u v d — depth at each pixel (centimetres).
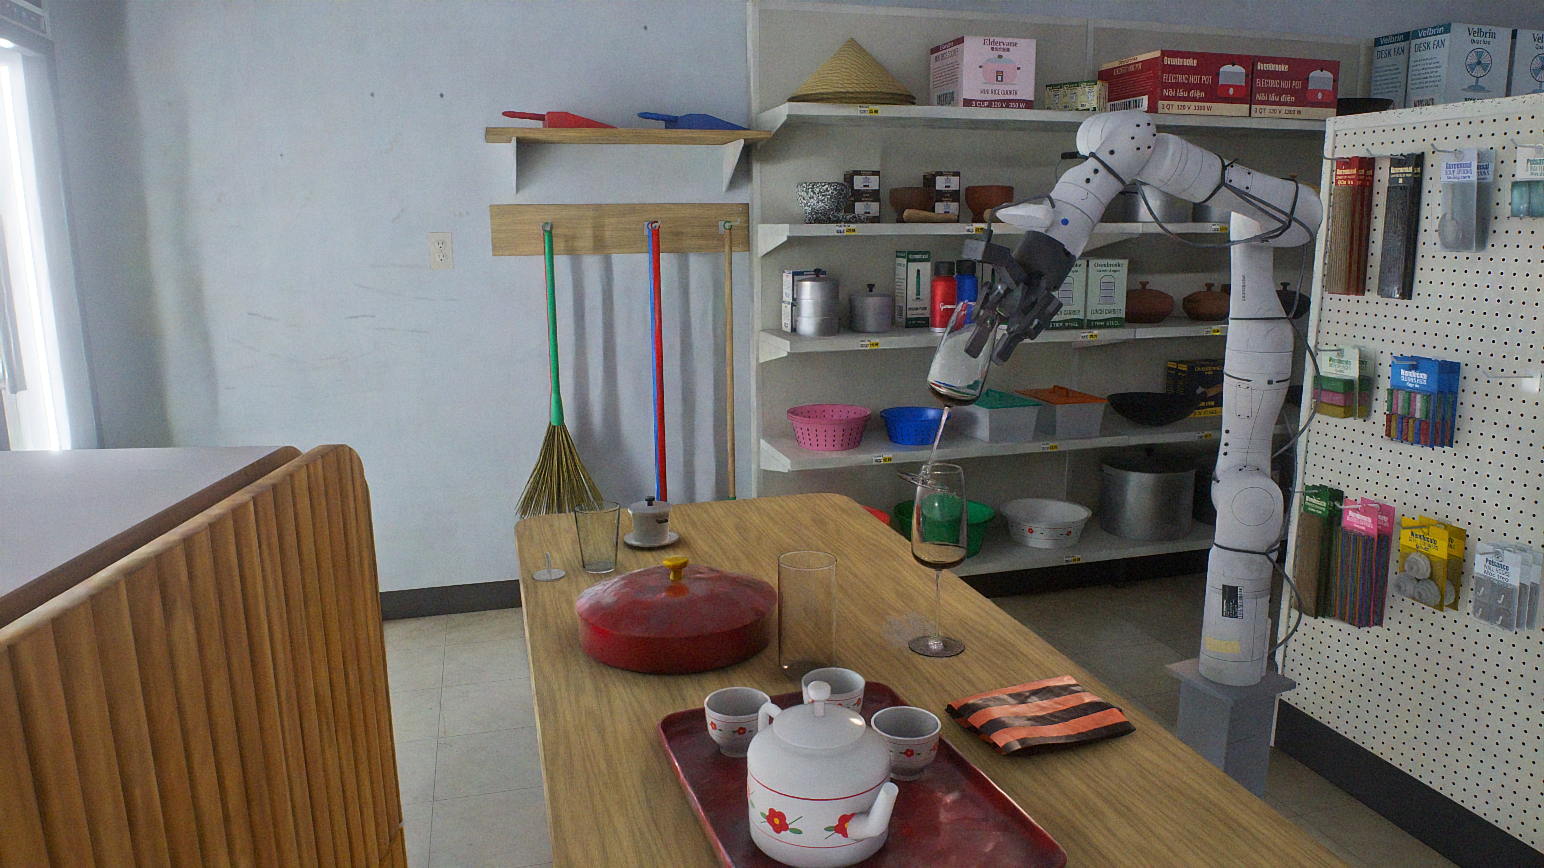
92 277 293.9
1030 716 108.2
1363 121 211.7
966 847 87.6
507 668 299.5
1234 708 153.5
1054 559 349.9
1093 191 128.0
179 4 286.4
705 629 123.1
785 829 83.7
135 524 58.8
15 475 70.9
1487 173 185.4
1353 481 221.9
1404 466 208.7
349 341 316.9
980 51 314.9
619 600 128.9
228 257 302.9
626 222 330.7
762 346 342.0
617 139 309.6
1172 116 331.4
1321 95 344.3
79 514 60.9
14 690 41.6
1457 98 361.2
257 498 65.3
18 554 53.3
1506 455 186.3
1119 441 350.0
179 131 292.8
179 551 55.3
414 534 333.8
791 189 338.8
